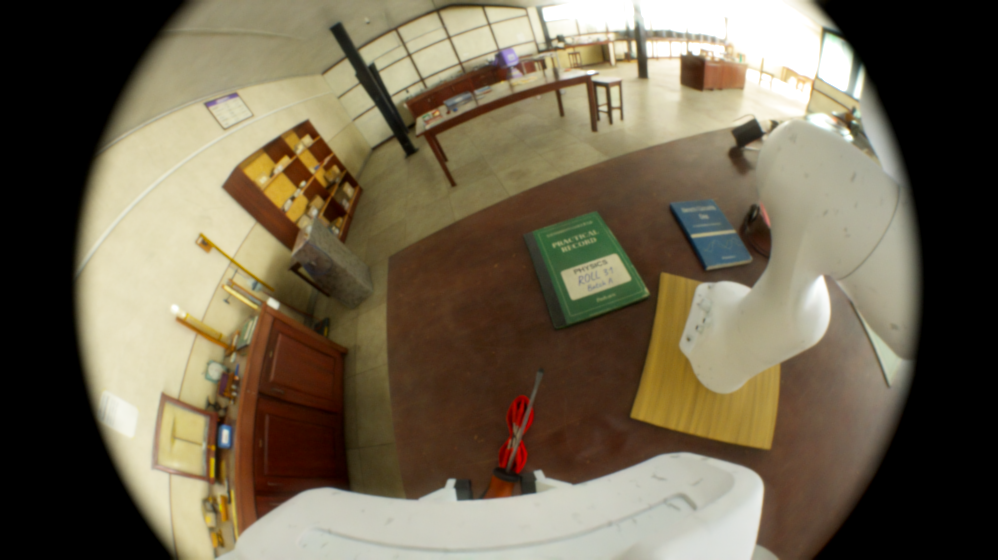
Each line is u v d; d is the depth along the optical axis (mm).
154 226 542
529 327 478
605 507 60
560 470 313
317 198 2639
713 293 316
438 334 538
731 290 276
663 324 375
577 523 54
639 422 313
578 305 455
